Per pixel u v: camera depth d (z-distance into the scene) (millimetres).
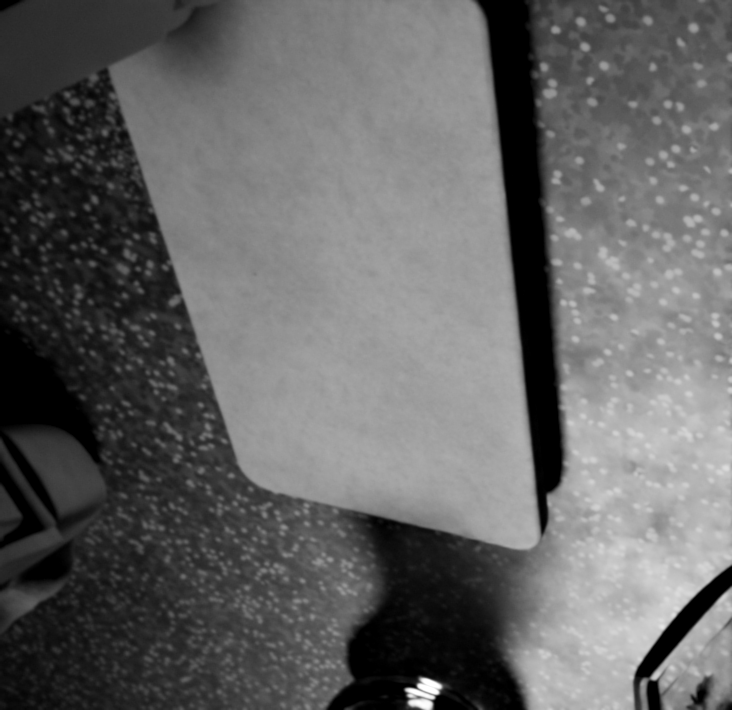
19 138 294
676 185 246
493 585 354
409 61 229
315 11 228
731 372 274
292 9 229
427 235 256
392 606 378
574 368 288
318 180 255
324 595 385
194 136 258
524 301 266
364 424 302
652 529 317
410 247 260
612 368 284
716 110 232
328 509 355
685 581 326
